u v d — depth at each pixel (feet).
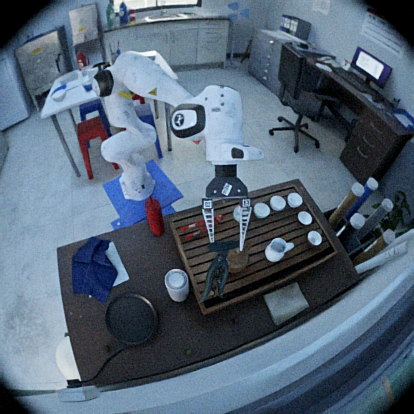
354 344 0.881
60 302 4.211
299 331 1.809
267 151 7.024
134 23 7.021
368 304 1.061
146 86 1.889
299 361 0.912
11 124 7.604
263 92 9.275
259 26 10.186
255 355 1.587
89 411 0.795
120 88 2.240
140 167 3.478
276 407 0.692
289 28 7.764
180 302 2.500
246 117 7.988
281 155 6.977
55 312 4.069
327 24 6.562
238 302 2.490
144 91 1.934
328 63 6.347
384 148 5.091
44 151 6.729
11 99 6.683
